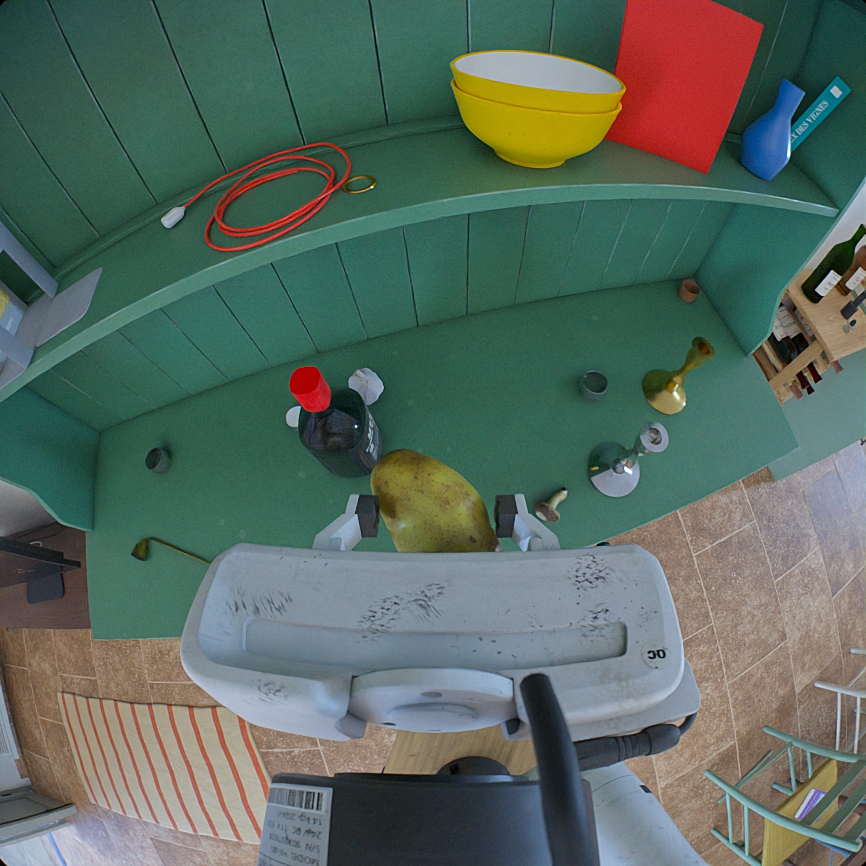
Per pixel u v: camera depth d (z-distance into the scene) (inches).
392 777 2.83
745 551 49.17
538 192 10.40
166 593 19.91
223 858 31.38
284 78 9.63
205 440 24.01
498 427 23.17
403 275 21.56
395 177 10.78
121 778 36.07
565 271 24.45
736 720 37.90
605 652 4.45
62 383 18.62
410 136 12.09
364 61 9.85
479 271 22.77
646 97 9.40
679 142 10.46
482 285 24.06
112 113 7.59
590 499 21.10
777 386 34.59
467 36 9.59
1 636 45.32
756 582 46.84
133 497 22.61
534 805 2.19
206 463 23.33
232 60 8.12
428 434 23.25
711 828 29.17
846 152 8.73
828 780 17.30
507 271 23.31
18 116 4.86
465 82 8.01
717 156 11.98
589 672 4.14
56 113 6.02
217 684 3.66
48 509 17.72
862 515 47.37
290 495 22.21
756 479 53.67
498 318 26.39
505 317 26.40
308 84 10.14
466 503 7.57
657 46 7.26
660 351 24.76
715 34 5.64
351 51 9.32
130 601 19.62
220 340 21.66
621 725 3.82
